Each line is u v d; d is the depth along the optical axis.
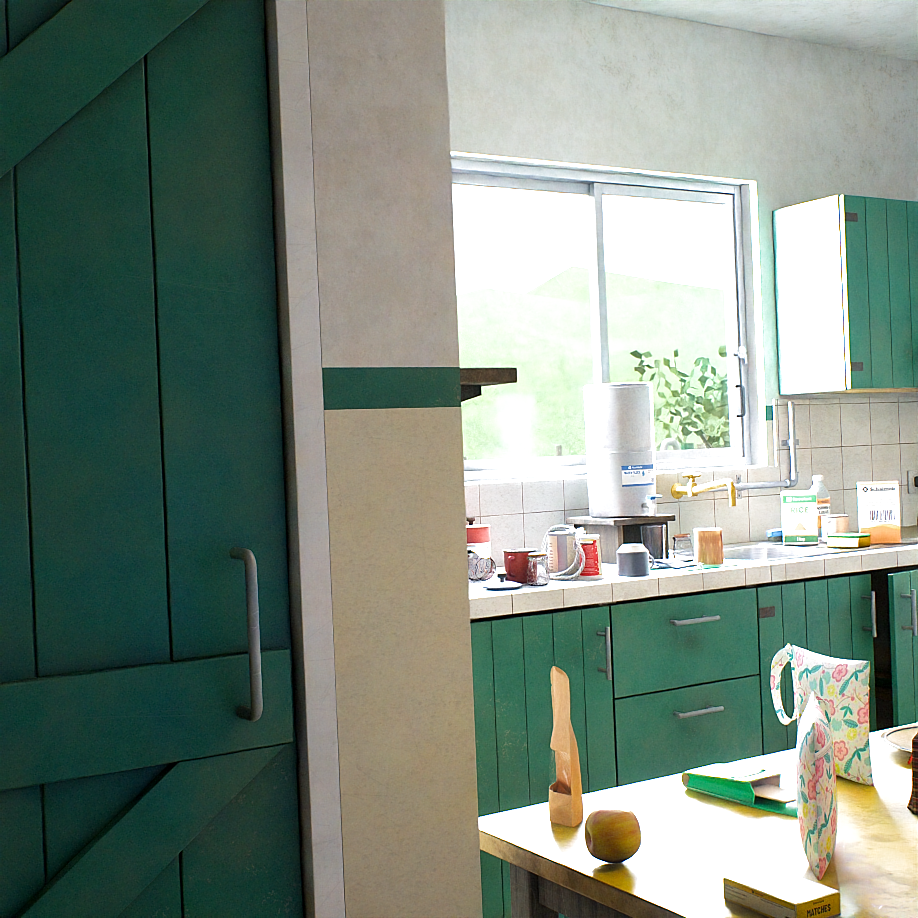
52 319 1.395
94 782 1.413
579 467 4.055
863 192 4.637
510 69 3.853
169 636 1.465
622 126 4.070
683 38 4.206
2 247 1.369
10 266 1.373
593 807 1.821
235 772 1.479
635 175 4.185
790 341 4.349
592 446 3.780
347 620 1.551
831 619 3.674
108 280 1.427
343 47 1.557
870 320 4.193
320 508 1.533
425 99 1.615
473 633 3.053
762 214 4.379
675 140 4.183
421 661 1.603
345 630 1.549
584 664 3.221
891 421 4.685
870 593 3.710
